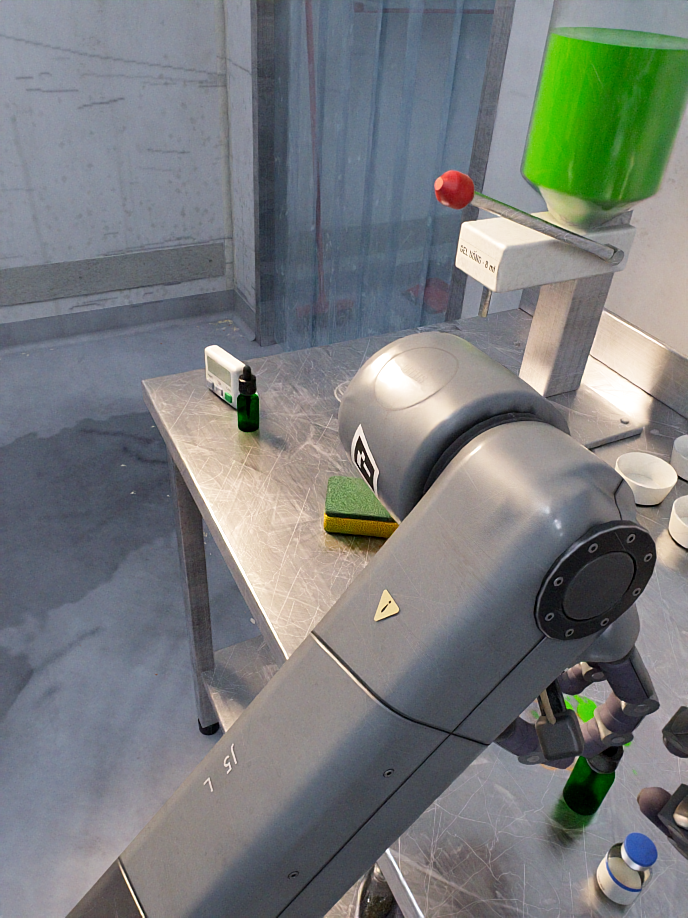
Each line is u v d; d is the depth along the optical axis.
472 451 0.252
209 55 2.465
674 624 0.712
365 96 2.801
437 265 3.440
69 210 2.545
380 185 3.055
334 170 2.920
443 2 2.487
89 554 1.912
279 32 2.234
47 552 1.910
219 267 2.926
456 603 0.229
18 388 2.535
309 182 2.900
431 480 0.266
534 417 0.271
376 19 2.652
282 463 0.885
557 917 0.495
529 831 0.541
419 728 0.239
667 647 0.688
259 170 2.456
